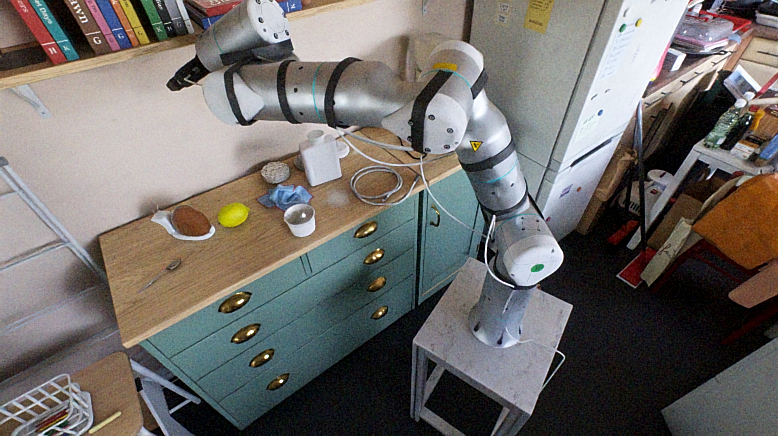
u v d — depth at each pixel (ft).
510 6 4.507
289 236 3.657
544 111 4.786
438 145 1.816
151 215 3.941
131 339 2.905
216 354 3.783
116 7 2.398
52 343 4.150
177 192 4.051
